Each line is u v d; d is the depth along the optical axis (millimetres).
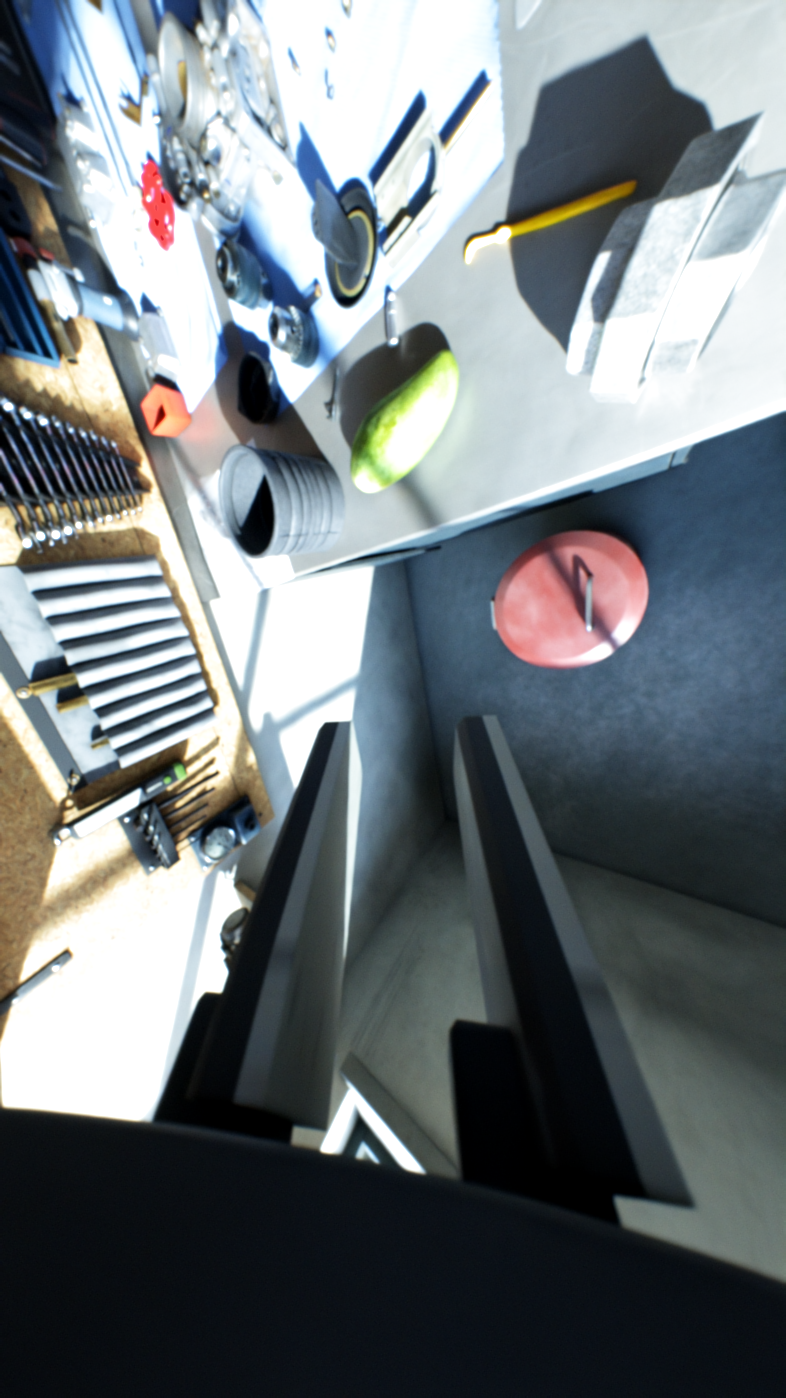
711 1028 943
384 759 1389
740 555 870
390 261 348
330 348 426
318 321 423
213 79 333
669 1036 942
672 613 980
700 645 971
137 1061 737
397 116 320
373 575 1283
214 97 342
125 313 606
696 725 1042
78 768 600
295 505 426
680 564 936
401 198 332
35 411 537
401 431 358
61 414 574
